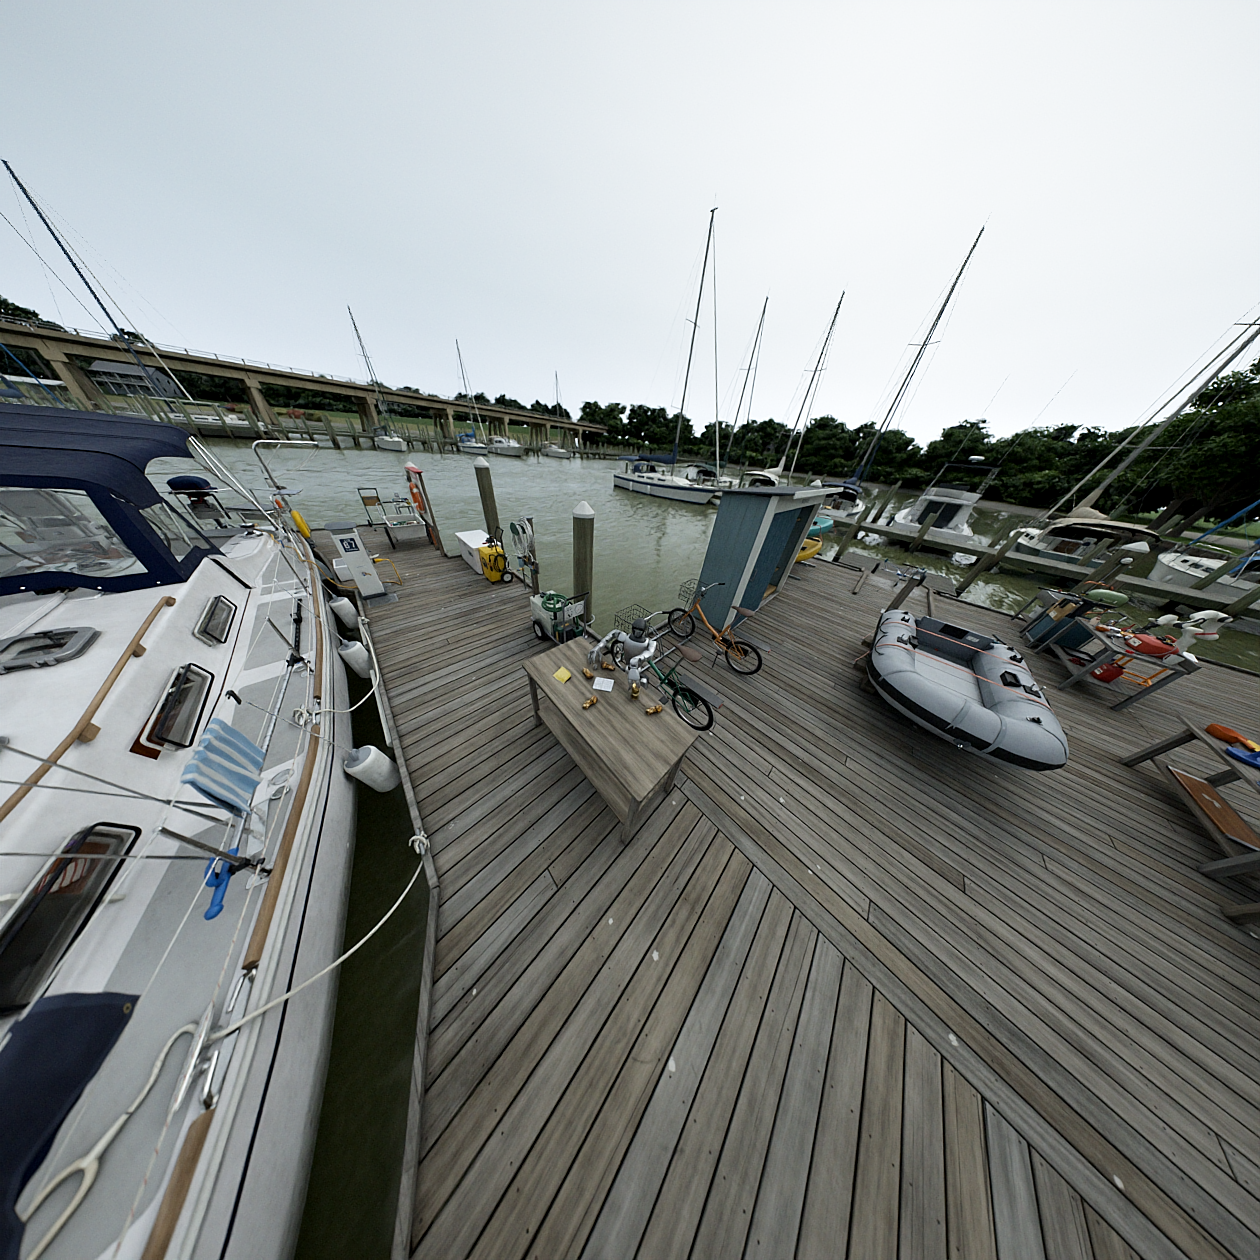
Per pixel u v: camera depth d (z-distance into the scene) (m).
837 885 1.838
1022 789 2.550
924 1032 1.373
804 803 2.272
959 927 1.714
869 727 3.014
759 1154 1.094
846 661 4.028
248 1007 0.981
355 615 3.978
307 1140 1.093
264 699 2.059
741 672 3.537
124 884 1.200
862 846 2.045
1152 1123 1.219
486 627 3.912
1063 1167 1.122
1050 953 1.650
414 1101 1.098
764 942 1.589
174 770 1.573
